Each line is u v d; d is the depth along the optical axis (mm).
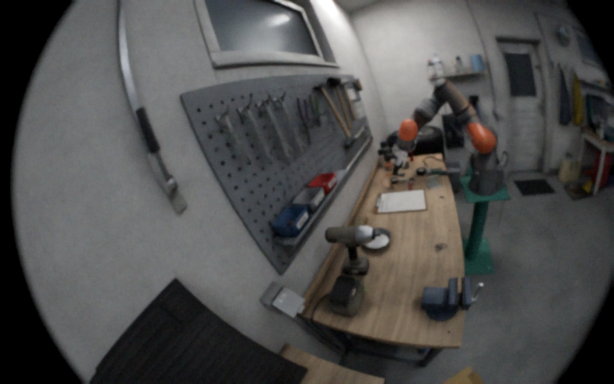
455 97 847
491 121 1607
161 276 274
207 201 401
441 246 665
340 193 996
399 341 409
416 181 1181
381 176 1430
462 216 1725
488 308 795
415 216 897
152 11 196
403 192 1123
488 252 1182
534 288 619
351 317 552
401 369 745
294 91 694
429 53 1598
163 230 300
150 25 211
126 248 220
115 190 214
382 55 1878
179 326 248
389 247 789
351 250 673
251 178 506
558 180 1117
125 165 234
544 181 1301
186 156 359
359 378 349
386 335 445
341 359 904
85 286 110
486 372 394
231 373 267
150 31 219
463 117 864
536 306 495
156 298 243
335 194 918
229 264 430
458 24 1193
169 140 322
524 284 720
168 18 247
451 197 897
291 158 659
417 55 1683
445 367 611
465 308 345
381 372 778
